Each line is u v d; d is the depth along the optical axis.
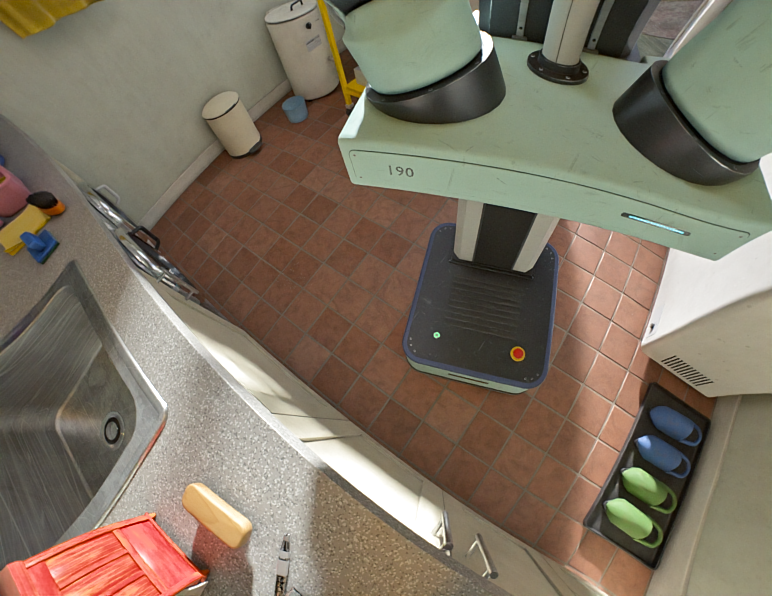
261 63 1.778
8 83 0.969
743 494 0.771
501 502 1.047
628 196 0.286
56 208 0.589
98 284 0.489
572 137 0.307
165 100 1.424
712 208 0.256
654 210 0.285
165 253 1.687
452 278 1.103
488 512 1.040
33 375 0.522
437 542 0.457
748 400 0.902
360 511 0.315
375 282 1.428
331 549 0.302
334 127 1.855
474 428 1.157
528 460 1.087
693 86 0.226
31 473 0.473
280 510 0.323
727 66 0.207
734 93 0.208
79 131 1.158
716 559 0.748
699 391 1.011
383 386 1.260
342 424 0.921
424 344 1.034
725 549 0.743
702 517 0.822
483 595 0.265
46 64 1.002
